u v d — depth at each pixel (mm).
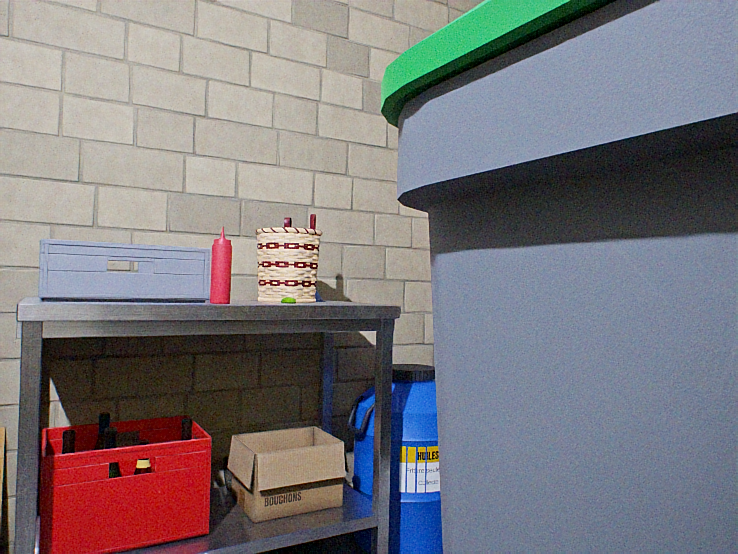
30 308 1225
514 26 207
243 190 1991
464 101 238
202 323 1445
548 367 221
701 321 171
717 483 168
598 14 184
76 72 1726
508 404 240
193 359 1905
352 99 2213
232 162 1972
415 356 2362
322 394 2064
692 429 174
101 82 1761
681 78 160
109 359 1771
